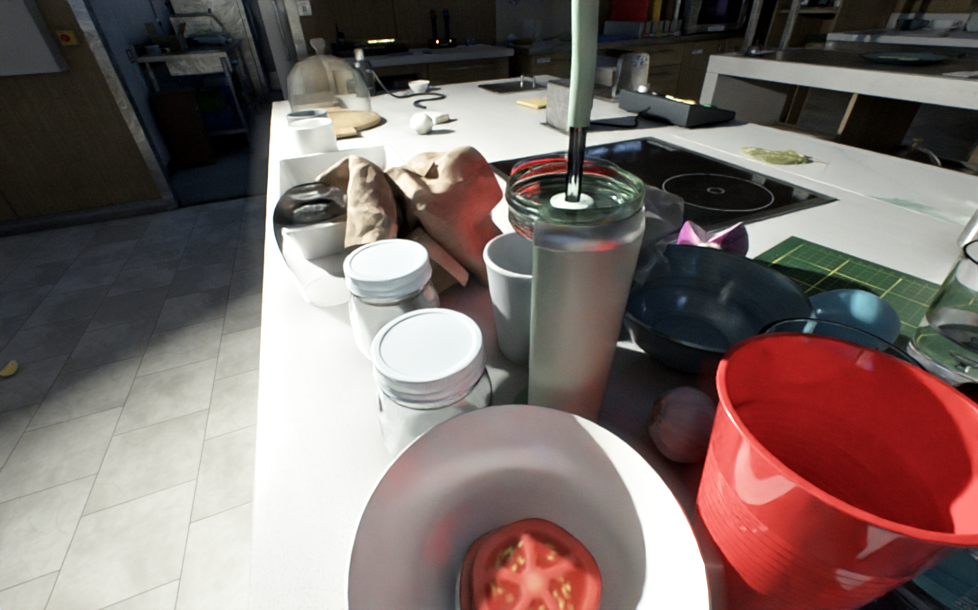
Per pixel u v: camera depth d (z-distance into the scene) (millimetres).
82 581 1087
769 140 921
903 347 377
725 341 383
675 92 3602
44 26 2404
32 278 2375
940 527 162
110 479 1324
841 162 789
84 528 1200
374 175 430
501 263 375
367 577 193
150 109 3688
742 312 392
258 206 3144
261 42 7222
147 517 1220
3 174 2689
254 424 1482
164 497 1269
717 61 2222
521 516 257
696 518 218
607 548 232
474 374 256
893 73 1583
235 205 3176
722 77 2259
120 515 1227
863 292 351
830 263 496
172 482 1309
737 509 174
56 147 2721
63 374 1724
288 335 423
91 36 2526
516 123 1129
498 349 396
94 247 2671
